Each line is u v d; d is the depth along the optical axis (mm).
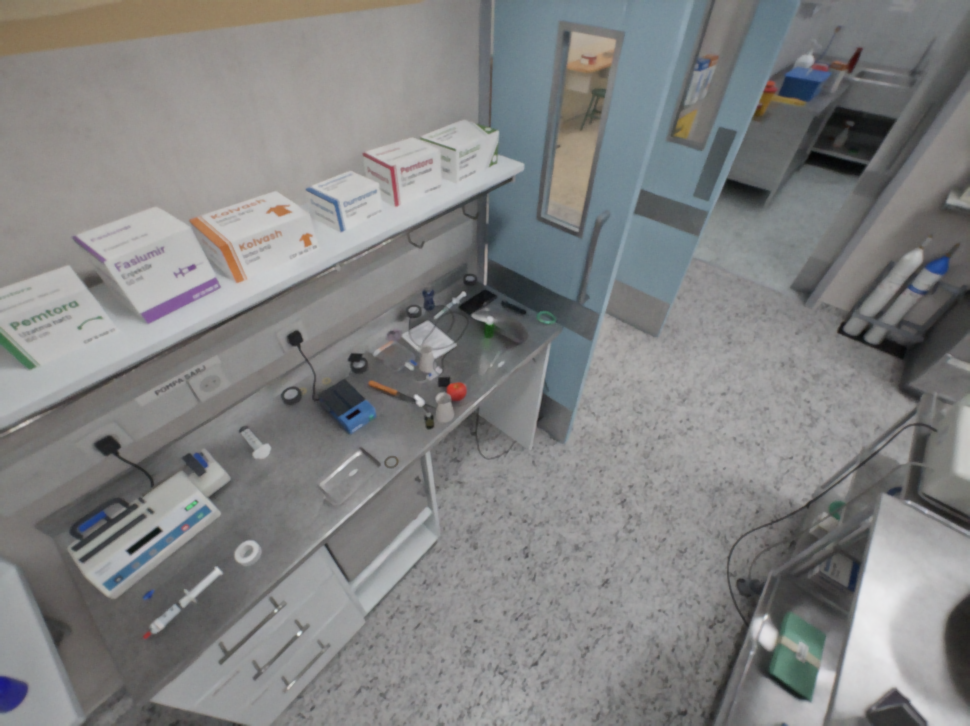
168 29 809
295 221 953
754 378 2771
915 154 2481
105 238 783
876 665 956
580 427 2473
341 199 1039
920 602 1047
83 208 841
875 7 4580
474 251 1895
